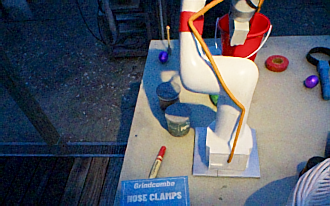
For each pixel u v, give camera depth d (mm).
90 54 2688
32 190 1794
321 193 527
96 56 2658
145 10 2187
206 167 716
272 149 745
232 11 688
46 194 1767
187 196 543
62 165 1895
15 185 1829
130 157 768
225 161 670
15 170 1905
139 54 2503
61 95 2348
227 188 686
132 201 547
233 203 661
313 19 2744
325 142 745
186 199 540
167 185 562
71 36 2928
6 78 1387
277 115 817
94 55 2671
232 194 675
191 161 743
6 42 2972
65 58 2684
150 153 770
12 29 3139
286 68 937
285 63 930
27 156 1980
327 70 883
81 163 1891
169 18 2595
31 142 2051
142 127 832
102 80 2422
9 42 2966
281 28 2691
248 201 661
